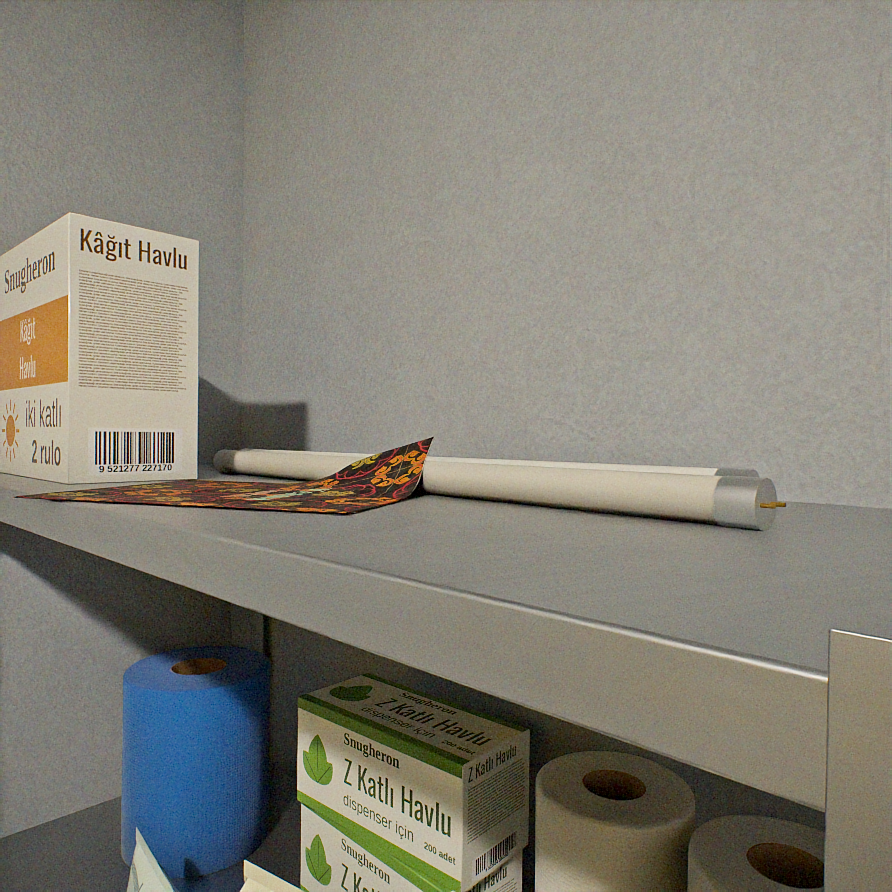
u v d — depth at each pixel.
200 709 0.736
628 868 0.443
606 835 0.446
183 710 0.732
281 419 1.005
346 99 0.897
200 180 1.029
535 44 0.686
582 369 0.649
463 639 0.202
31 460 0.654
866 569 0.243
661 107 0.593
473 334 0.744
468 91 0.748
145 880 0.594
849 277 0.494
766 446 0.533
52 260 0.610
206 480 0.625
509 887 0.610
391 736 0.608
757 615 0.178
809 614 0.180
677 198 0.583
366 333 0.870
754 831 0.440
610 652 0.168
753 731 0.144
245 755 0.769
